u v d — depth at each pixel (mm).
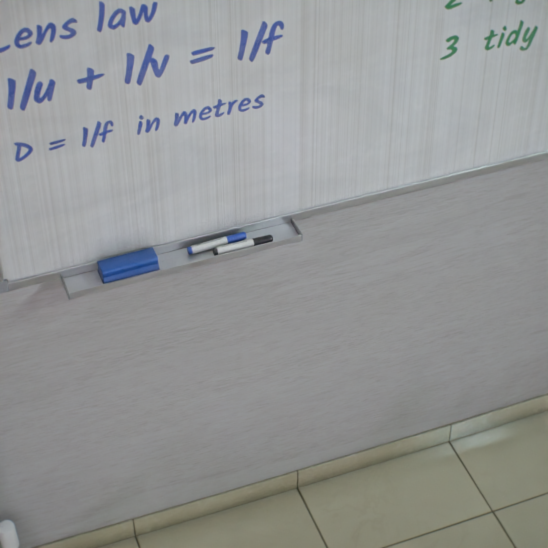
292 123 2613
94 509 3190
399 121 2714
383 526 3325
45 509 3123
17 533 3143
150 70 2407
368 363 3211
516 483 3426
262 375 3095
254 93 2529
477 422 3532
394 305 3107
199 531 3318
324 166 2718
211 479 3280
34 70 2315
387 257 2990
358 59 2568
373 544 3281
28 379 2823
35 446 2968
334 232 2876
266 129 2598
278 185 2706
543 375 3521
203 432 3151
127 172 2540
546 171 3001
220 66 2459
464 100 2742
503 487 3416
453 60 2659
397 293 3083
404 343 3212
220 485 3310
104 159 2499
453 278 3123
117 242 2645
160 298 2812
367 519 3343
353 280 2998
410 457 3501
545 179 3017
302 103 2589
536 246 3160
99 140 2466
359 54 2561
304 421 3266
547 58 2751
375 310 3093
